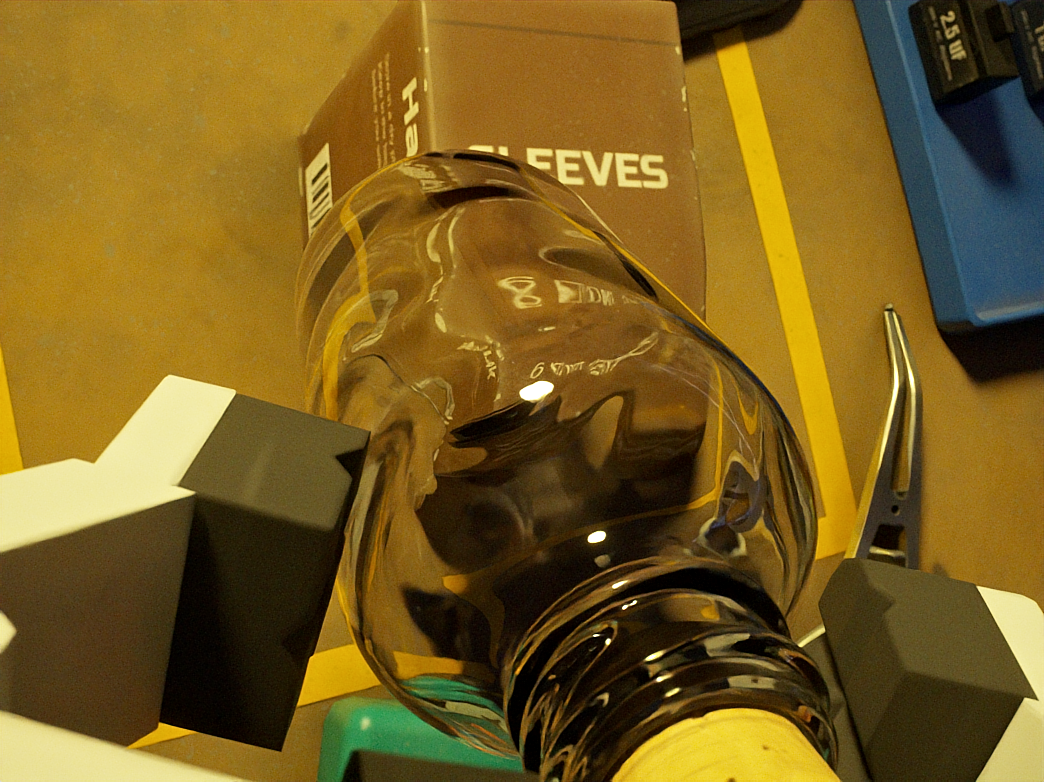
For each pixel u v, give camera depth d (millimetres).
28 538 58
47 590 61
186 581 71
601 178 240
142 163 303
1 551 57
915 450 372
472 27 233
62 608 62
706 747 66
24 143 292
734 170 376
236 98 315
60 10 299
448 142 228
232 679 74
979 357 407
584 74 242
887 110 400
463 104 230
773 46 389
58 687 65
